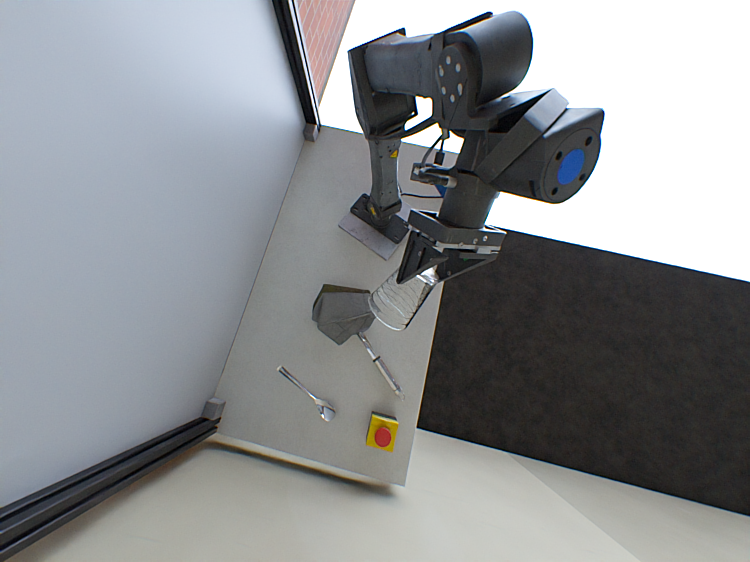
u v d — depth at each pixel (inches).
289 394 27.98
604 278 59.92
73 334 13.25
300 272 31.01
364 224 31.63
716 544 33.72
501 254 61.35
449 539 22.11
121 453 17.75
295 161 33.88
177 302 19.65
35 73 9.86
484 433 52.85
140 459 17.68
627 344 56.61
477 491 31.97
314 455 26.67
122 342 16.01
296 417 27.47
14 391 11.49
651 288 59.34
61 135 11.00
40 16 9.64
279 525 19.09
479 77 8.37
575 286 59.54
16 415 11.76
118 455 17.48
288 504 21.51
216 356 26.62
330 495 24.06
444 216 11.96
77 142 11.57
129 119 13.41
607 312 58.18
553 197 8.57
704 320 57.68
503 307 58.55
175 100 15.63
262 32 21.75
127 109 13.21
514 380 55.08
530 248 61.64
